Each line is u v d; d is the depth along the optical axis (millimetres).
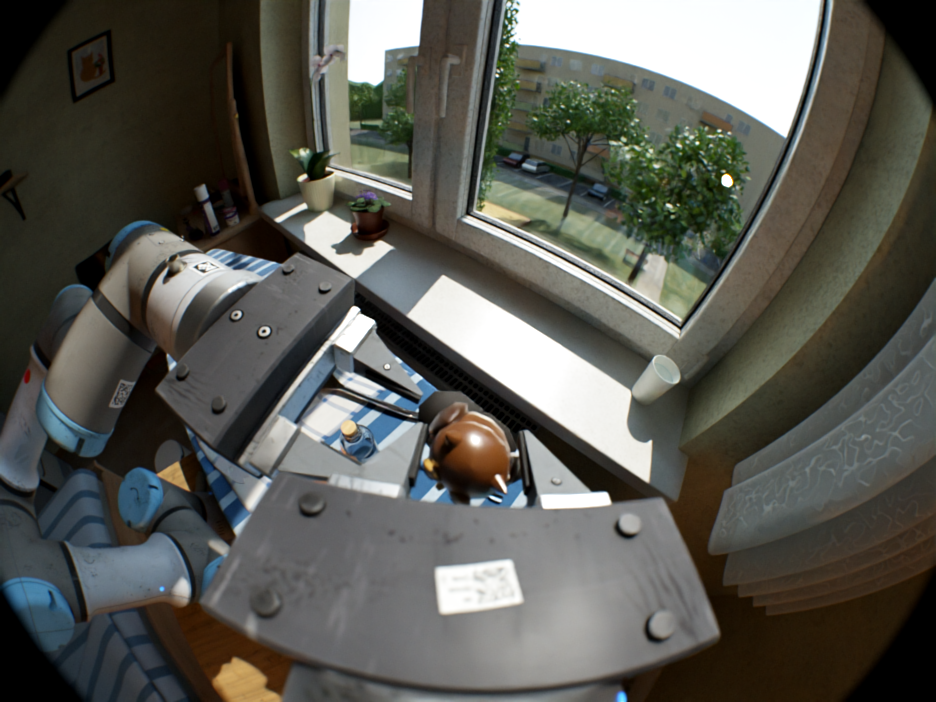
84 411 64
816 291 186
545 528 51
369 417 375
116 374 88
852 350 134
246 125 803
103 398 78
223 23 469
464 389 618
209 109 807
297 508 50
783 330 246
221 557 192
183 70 539
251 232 926
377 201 694
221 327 95
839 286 140
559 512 55
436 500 313
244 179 818
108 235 669
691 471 407
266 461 89
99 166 450
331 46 452
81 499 280
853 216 111
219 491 262
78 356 63
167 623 277
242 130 856
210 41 534
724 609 436
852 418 97
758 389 261
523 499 322
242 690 133
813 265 200
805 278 216
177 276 96
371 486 79
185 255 107
